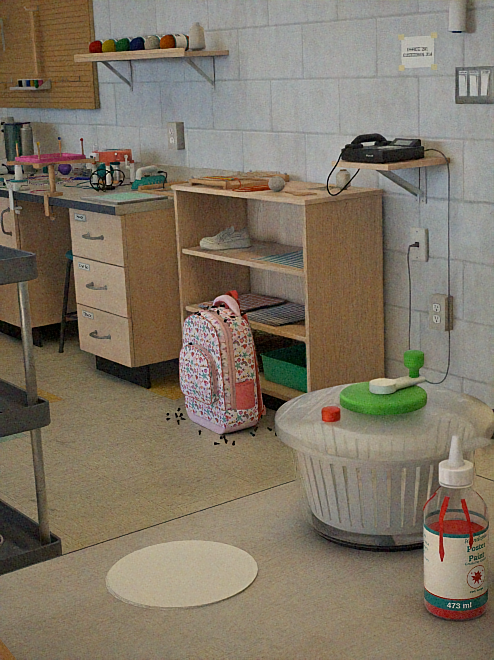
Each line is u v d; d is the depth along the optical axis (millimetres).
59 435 3948
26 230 5073
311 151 4221
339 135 4084
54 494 3402
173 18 4799
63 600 1203
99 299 4514
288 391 4048
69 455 3739
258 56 4378
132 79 5147
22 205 5041
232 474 3504
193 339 3931
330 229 3807
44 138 5952
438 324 3785
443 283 3789
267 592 1201
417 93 3736
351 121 4015
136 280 4351
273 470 3523
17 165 4924
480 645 1075
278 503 1441
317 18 4066
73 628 1142
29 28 5803
